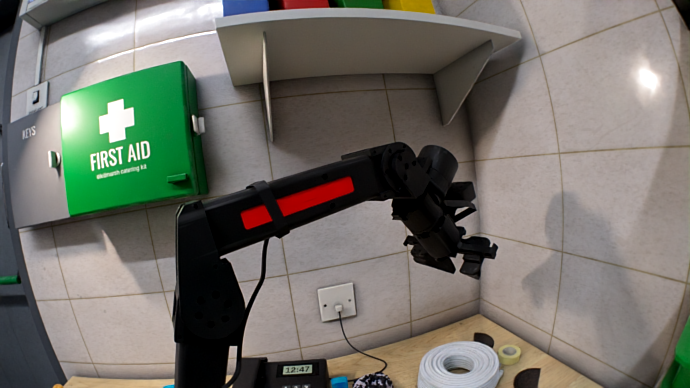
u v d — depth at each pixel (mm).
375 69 632
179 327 232
